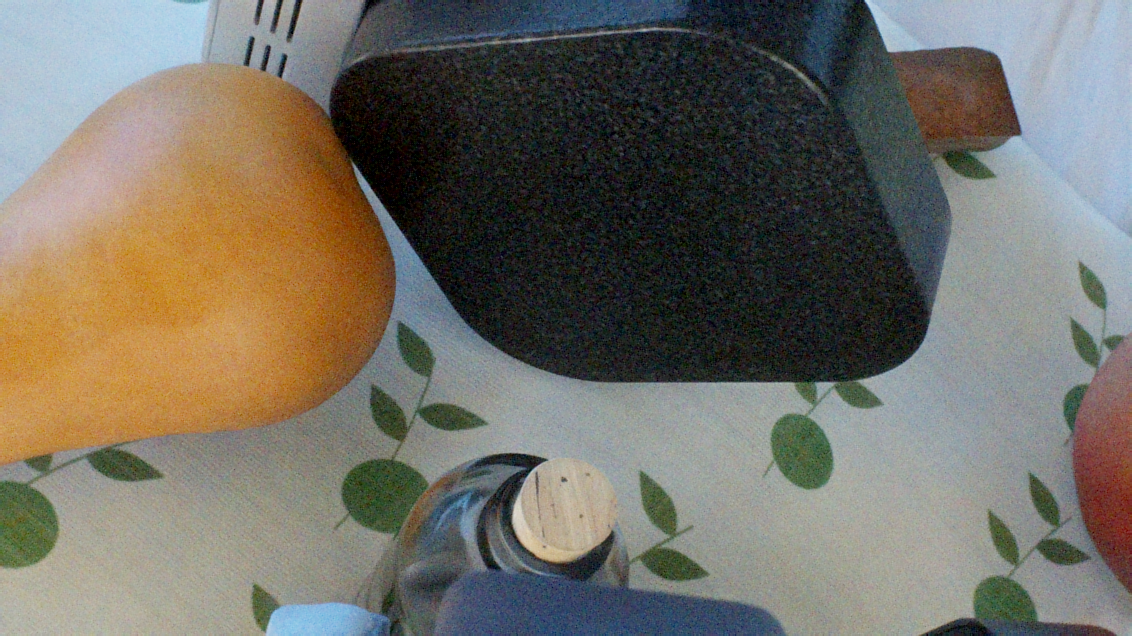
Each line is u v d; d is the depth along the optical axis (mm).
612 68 344
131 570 397
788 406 444
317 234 361
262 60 412
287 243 358
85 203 360
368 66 362
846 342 387
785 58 331
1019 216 475
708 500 431
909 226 365
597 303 400
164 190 356
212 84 370
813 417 444
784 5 335
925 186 373
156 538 400
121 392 366
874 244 361
